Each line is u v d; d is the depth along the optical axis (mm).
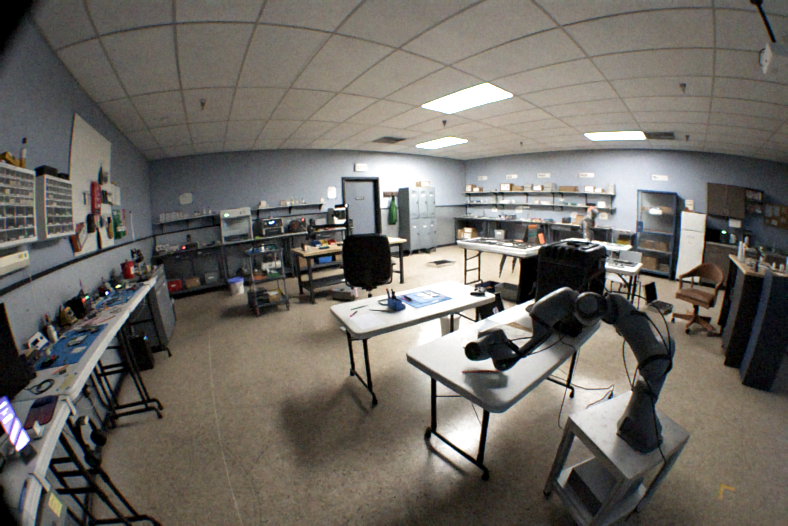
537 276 1655
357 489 1230
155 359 2260
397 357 2649
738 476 653
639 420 776
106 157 1779
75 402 832
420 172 8145
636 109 2830
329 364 2516
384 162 7359
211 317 3554
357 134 5185
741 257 1954
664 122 2976
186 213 4605
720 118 2061
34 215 558
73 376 530
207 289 5009
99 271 1688
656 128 3360
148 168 3794
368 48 2011
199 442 1360
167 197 4272
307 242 6436
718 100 1666
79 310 1068
